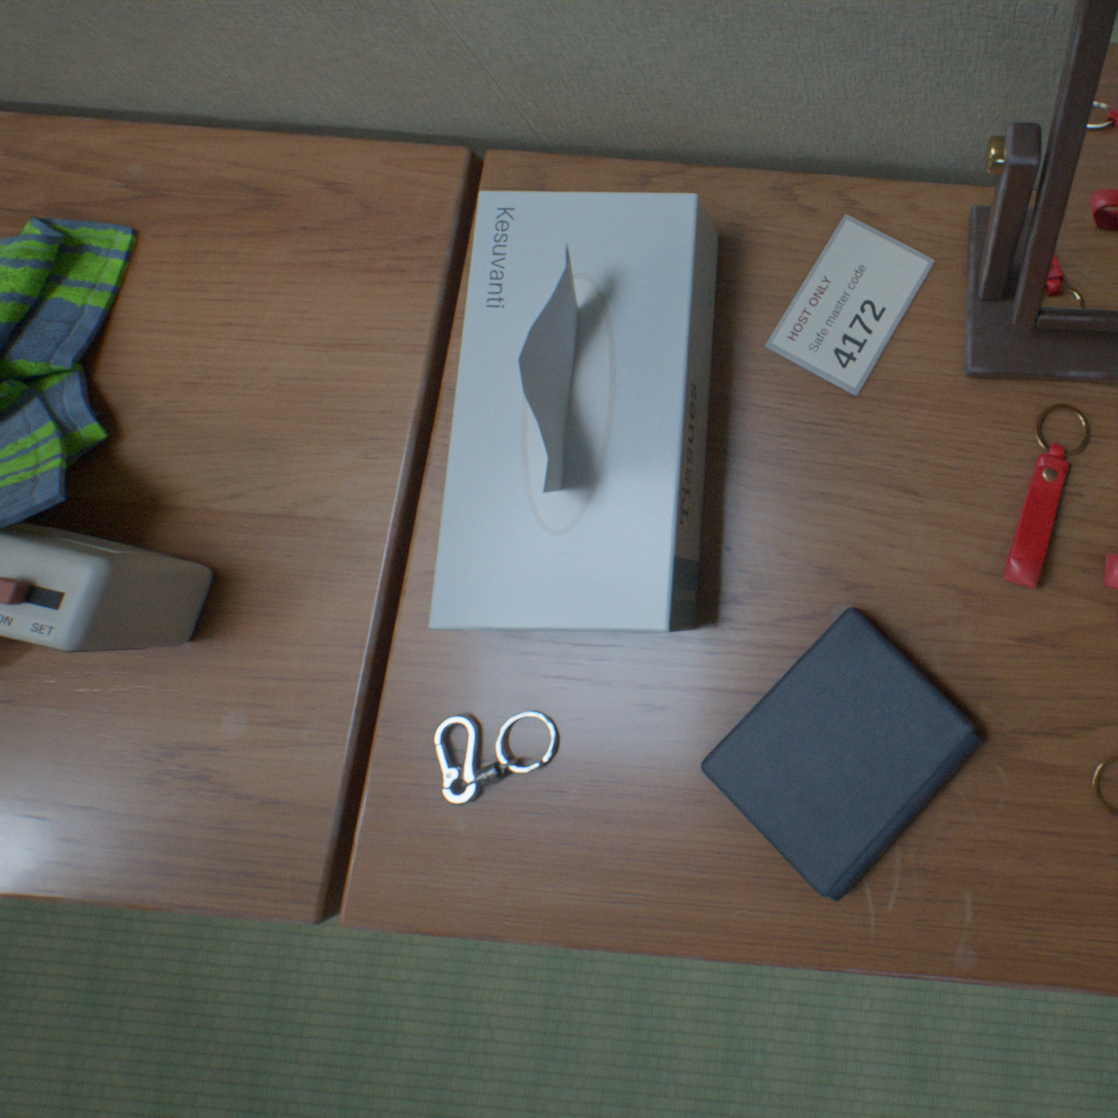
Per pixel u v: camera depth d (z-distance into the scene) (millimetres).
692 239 460
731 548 481
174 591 449
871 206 520
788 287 510
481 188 522
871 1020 1119
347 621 473
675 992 1125
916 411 496
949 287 510
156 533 482
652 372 446
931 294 509
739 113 495
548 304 413
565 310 428
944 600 476
